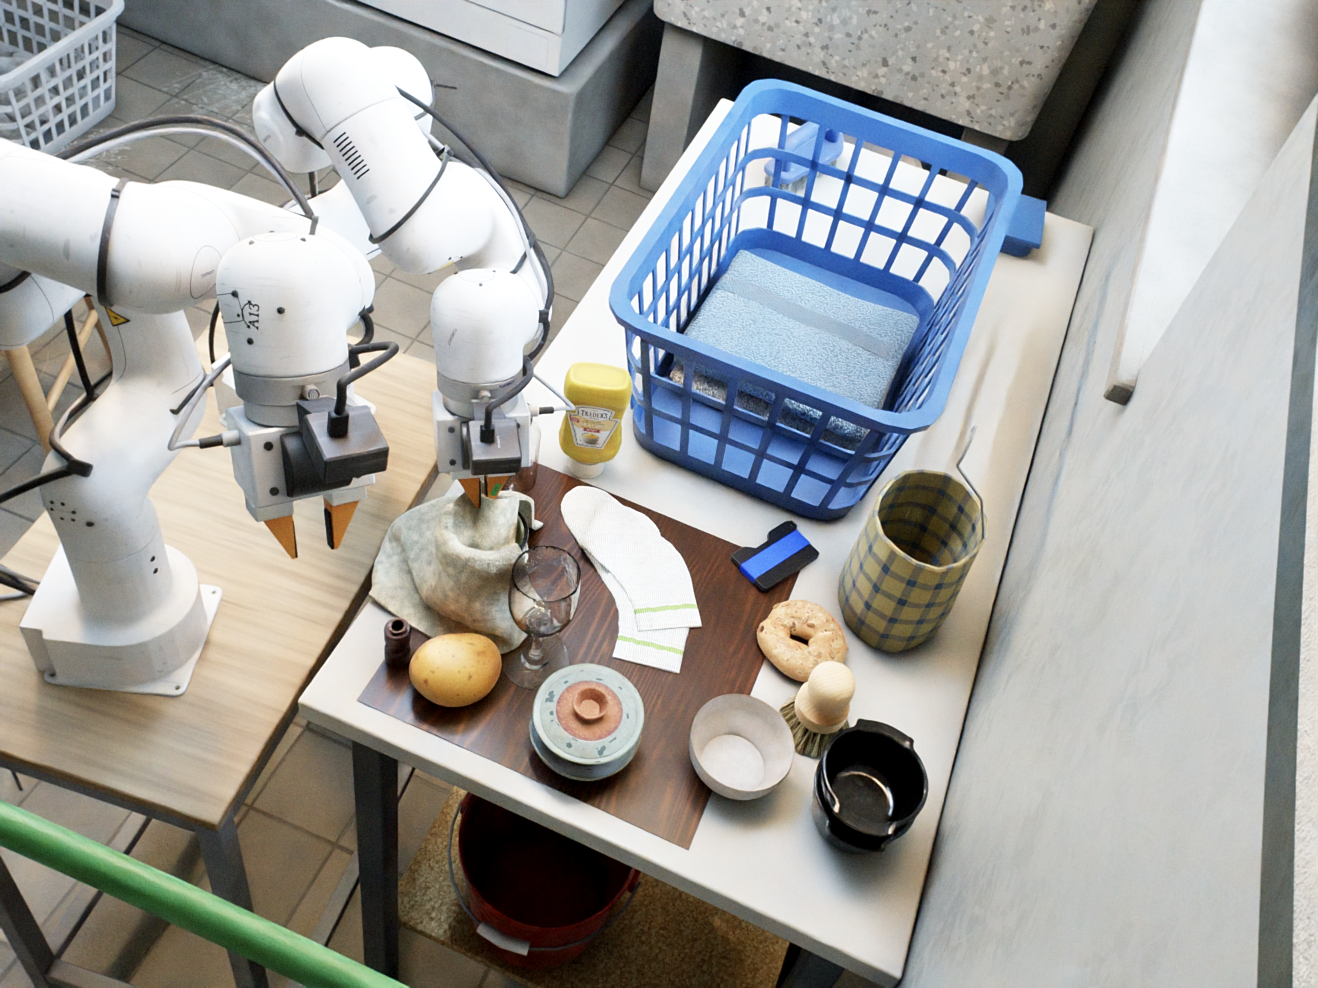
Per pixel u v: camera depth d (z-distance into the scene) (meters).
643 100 3.447
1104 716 0.787
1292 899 0.465
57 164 0.851
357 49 1.040
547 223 3.041
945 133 3.325
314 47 1.038
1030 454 1.534
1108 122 2.386
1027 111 2.637
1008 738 1.039
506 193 1.141
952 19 2.554
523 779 1.155
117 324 1.078
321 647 1.287
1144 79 2.077
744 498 1.419
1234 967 0.490
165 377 1.108
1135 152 1.788
